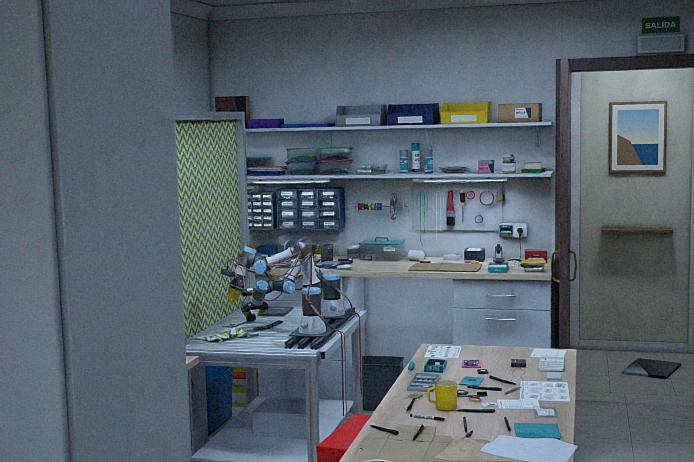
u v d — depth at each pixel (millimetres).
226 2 5956
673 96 6797
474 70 5818
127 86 690
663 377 6332
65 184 609
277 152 6203
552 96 5721
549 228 5825
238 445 4547
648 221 6948
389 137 6004
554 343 5906
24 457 627
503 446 2938
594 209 7033
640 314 7046
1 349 621
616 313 7088
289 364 4240
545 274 5274
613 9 5572
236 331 4526
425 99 5916
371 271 5523
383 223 6084
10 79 594
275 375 5791
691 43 5489
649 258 6979
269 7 6041
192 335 4563
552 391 3556
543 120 5752
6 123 599
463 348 4248
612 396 5969
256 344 4372
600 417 5564
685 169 6839
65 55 608
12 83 594
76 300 623
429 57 5877
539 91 5737
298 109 6130
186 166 4481
